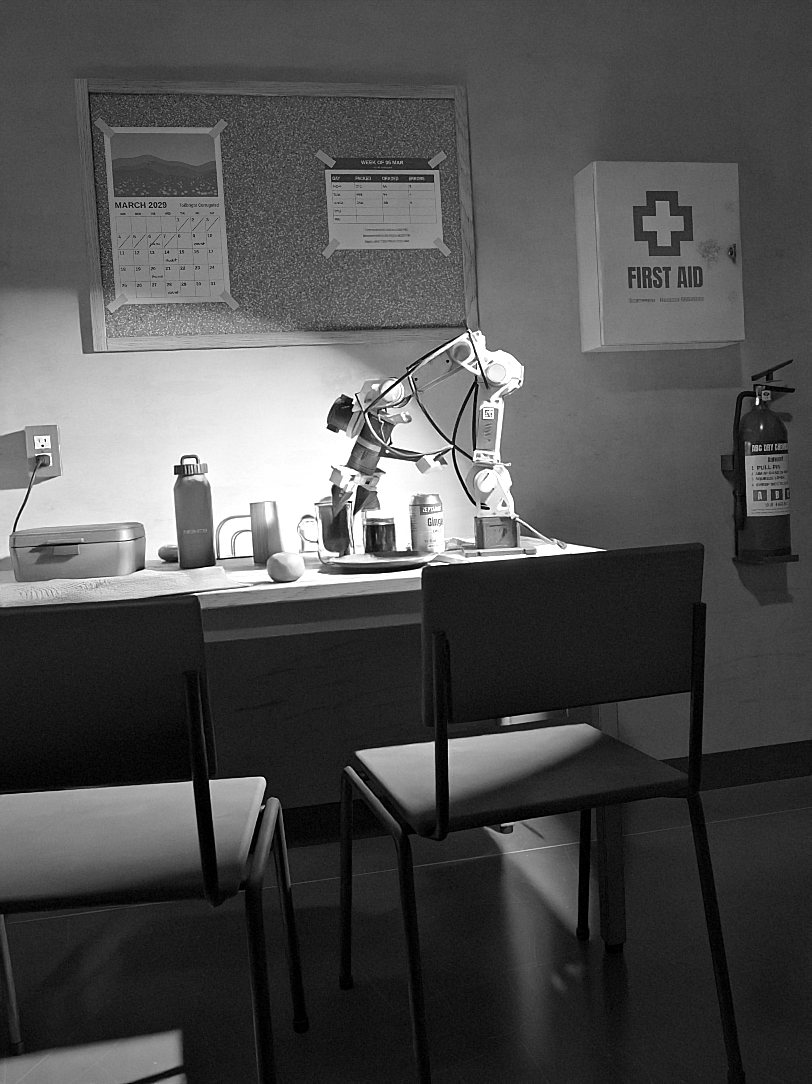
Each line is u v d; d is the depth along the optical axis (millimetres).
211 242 2288
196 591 1566
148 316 2269
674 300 2407
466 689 1270
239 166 2292
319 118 2324
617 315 2378
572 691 1317
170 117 2252
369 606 1680
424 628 1237
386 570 1741
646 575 1309
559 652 1298
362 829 2461
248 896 1175
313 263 2342
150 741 1092
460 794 1399
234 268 2304
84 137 2207
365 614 1679
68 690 1071
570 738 1646
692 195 2401
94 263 2229
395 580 1633
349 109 2337
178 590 1581
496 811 1327
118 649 1064
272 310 2328
